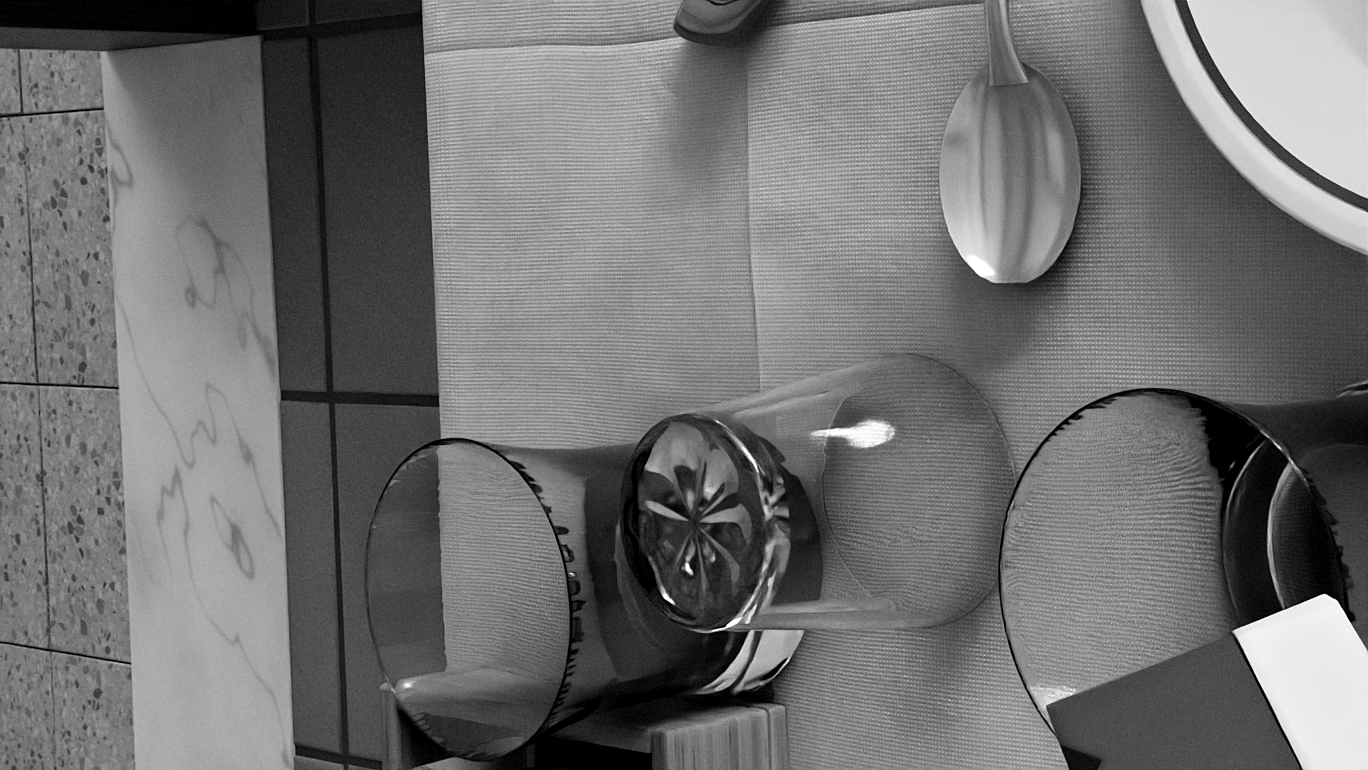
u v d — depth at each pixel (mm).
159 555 2429
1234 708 124
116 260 2446
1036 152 731
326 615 2261
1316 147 655
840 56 782
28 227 2552
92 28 2167
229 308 2326
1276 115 662
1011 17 736
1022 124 733
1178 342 704
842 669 798
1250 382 690
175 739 2430
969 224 739
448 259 916
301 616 2287
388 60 2151
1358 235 644
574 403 875
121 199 2433
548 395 884
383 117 2161
